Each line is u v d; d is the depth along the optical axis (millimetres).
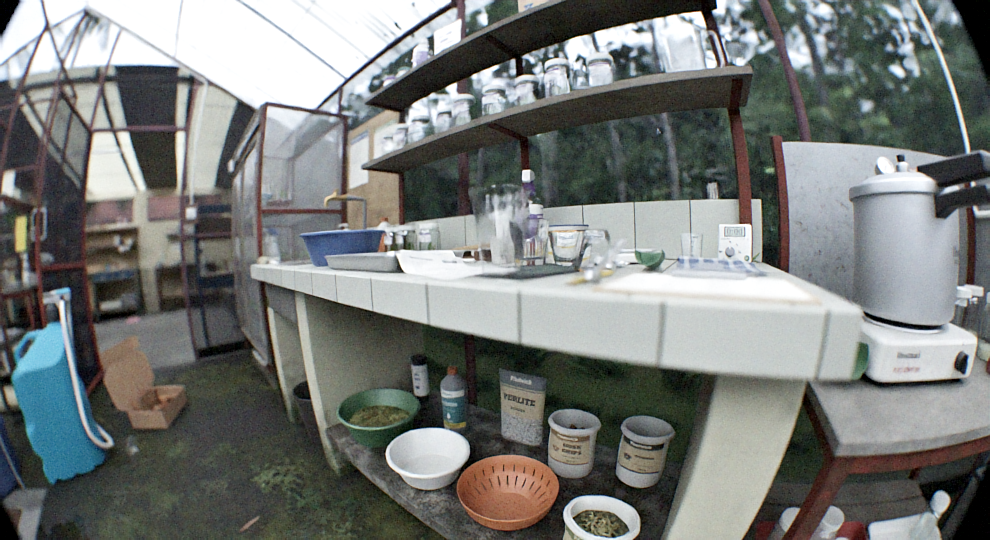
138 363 1150
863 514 224
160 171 3328
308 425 1196
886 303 214
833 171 437
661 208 739
